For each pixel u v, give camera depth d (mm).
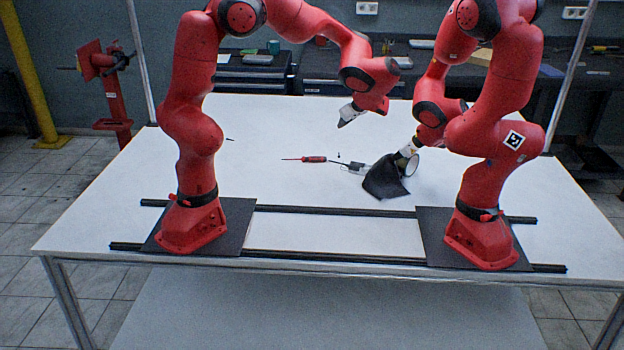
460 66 2851
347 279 2133
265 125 2063
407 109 2252
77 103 3735
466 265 1239
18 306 2255
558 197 1586
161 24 3359
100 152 3643
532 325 1917
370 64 1275
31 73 3427
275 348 1797
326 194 1579
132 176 1662
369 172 1619
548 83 2696
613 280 1238
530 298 2354
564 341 2125
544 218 1477
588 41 3261
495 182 1186
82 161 3513
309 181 1651
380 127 2064
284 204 1522
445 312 1970
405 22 3278
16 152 3620
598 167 3104
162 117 1200
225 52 3309
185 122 1134
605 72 2743
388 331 1877
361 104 1388
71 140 3816
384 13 3251
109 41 3444
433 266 1236
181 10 3298
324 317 1935
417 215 1436
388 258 1267
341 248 1332
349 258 1269
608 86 2692
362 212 1461
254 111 2200
